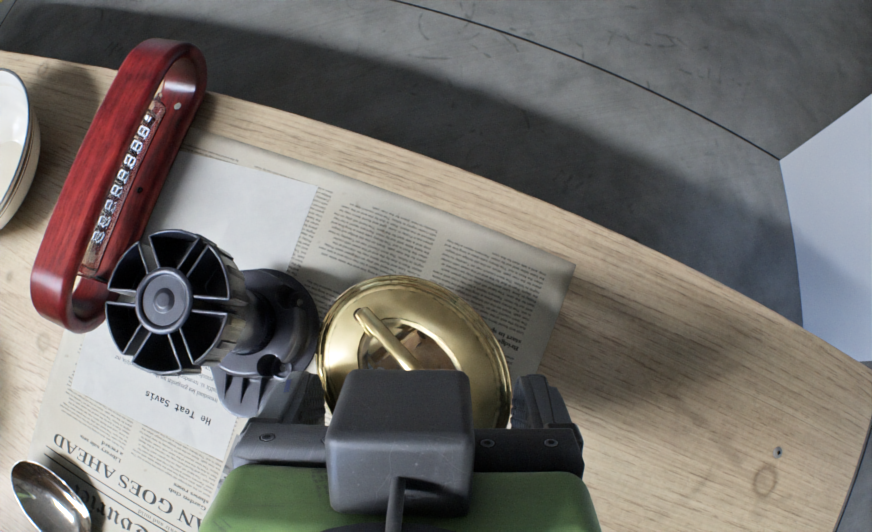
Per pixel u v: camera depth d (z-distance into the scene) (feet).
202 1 4.327
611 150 3.829
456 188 1.115
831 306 3.130
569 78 3.902
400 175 1.129
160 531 1.133
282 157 1.161
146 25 4.379
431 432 0.392
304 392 0.664
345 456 0.395
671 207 3.747
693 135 3.759
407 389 0.453
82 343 1.186
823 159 3.007
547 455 0.482
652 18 3.857
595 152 3.842
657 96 3.812
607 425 1.047
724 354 1.026
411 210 1.121
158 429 1.148
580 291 1.072
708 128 3.747
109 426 1.163
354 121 4.062
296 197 1.149
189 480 1.133
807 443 0.983
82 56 4.446
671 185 3.758
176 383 1.150
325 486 0.449
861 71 3.566
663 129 3.791
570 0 3.947
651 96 3.818
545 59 3.934
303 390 0.668
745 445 1.005
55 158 1.238
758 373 1.013
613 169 3.818
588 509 0.409
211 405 1.137
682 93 3.789
